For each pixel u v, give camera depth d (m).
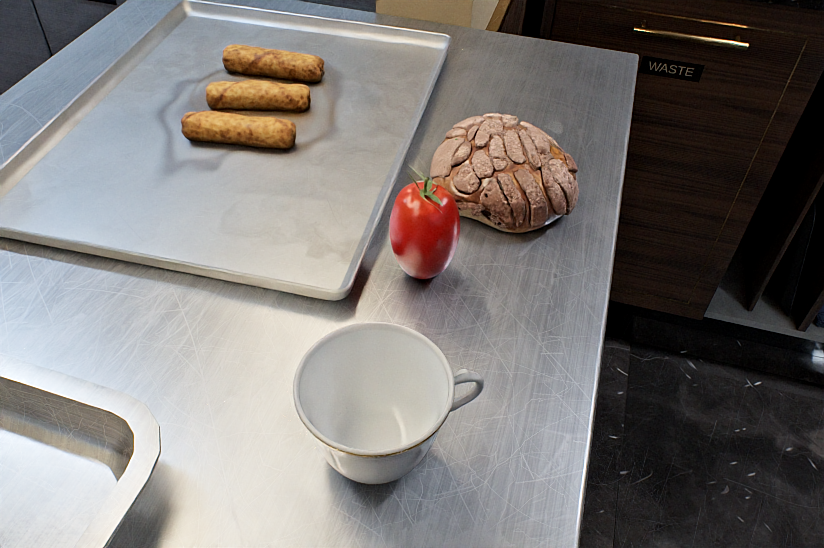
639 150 1.439
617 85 0.758
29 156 0.628
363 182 0.622
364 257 0.552
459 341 0.502
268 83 0.687
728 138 1.368
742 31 1.226
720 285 1.770
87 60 0.766
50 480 0.417
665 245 1.583
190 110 0.695
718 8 1.212
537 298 0.534
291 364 0.484
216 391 0.467
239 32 0.812
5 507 0.405
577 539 0.403
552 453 0.441
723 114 1.338
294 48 0.789
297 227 0.578
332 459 0.387
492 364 0.489
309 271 0.542
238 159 0.641
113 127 0.671
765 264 1.647
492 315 0.521
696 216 1.508
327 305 0.523
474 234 0.583
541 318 0.520
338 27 0.814
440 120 0.701
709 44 1.218
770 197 1.725
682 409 1.636
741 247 1.872
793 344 1.753
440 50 0.793
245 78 0.740
